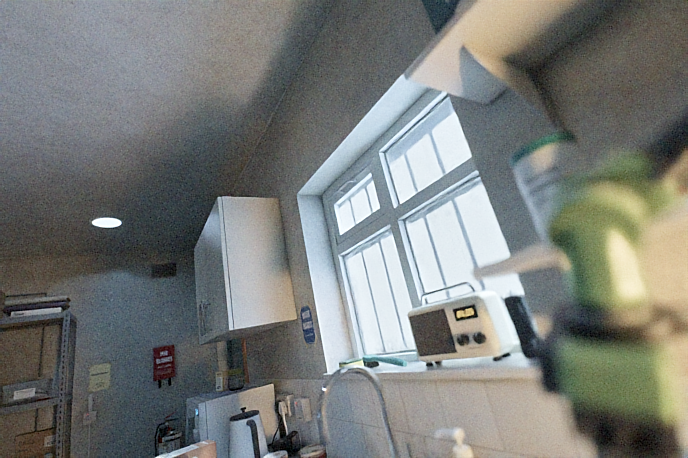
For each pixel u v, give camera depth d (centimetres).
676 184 19.3
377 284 129.7
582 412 19.2
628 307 20.0
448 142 100.9
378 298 129.1
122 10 115.4
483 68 60.1
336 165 138.1
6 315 271.0
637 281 20.0
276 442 138.9
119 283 319.9
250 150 212.4
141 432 284.2
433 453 82.6
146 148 188.4
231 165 224.2
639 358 17.6
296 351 155.3
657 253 47.9
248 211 163.7
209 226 175.8
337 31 126.2
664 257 47.2
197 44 134.0
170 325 327.2
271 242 163.2
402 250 113.5
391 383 96.5
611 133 52.8
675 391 16.7
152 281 334.7
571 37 57.2
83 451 261.8
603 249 20.3
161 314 327.1
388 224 119.9
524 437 63.2
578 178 22.3
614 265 20.1
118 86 144.8
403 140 117.9
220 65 146.1
